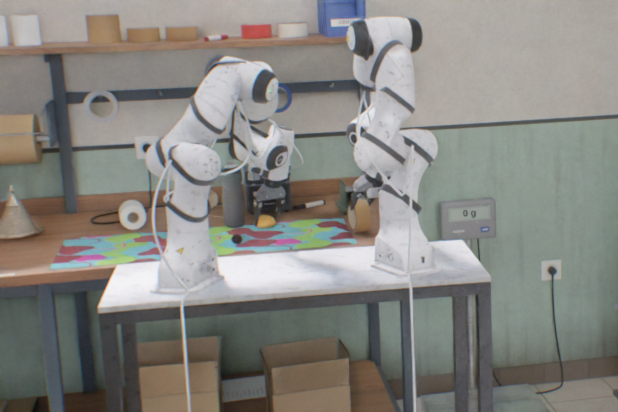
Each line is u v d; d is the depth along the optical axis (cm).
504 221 431.9
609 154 435.6
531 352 446.1
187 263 286.9
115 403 281.6
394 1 404.8
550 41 420.9
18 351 401.8
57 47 354.0
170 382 352.7
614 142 435.0
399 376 435.8
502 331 441.4
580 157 433.2
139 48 359.3
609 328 451.4
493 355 442.7
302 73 403.0
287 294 283.3
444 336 436.5
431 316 433.5
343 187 378.3
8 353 401.2
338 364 361.8
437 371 438.9
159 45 360.4
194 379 353.7
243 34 378.2
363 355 430.7
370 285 286.7
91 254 331.9
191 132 292.8
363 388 399.0
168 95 390.5
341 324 426.1
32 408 384.2
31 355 403.1
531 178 430.6
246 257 318.5
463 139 421.4
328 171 412.5
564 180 433.8
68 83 386.5
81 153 392.2
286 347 378.6
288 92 393.9
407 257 294.7
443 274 294.5
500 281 436.8
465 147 422.2
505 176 428.1
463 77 416.4
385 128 293.1
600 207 439.5
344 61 405.4
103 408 390.1
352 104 409.3
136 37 368.9
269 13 396.1
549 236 437.3
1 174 388.0
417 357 435.8
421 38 300.2
